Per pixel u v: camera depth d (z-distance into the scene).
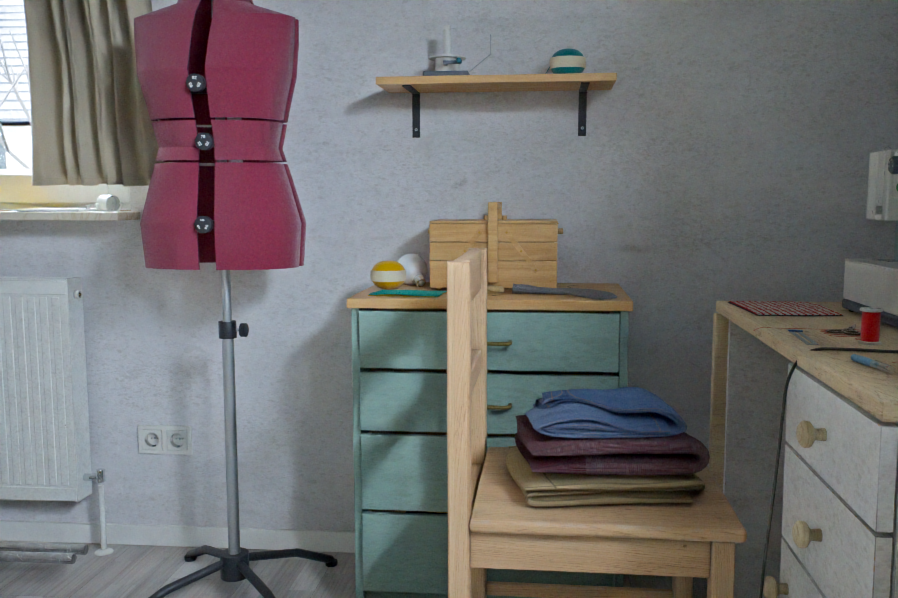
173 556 2.400
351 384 2.374
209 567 2.116
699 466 1.445
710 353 2.267
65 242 2.409
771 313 1.562
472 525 1.382
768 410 1.761
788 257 2.220
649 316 2.272
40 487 2.389
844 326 1.430
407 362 1.934
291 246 2.003
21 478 2.393
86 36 2.224
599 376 1.897
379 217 2.313
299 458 2.414
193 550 2.339
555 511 1.418
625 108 2.217
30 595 2.173
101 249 2.401
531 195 2.266
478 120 2.258
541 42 2.219
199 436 2.436
